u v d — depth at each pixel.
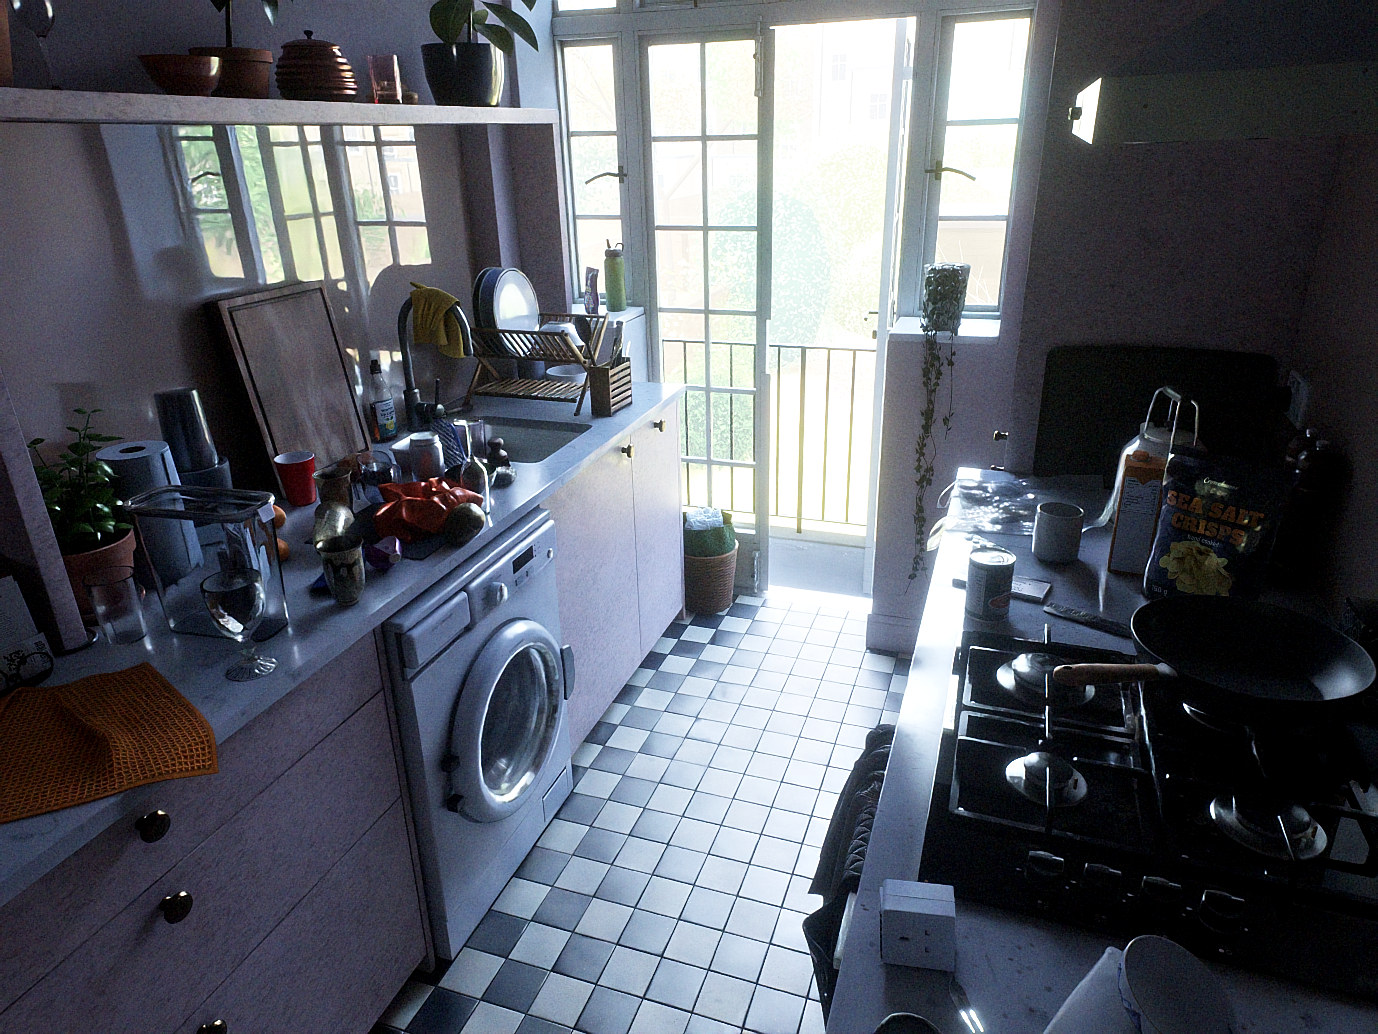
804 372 3.856
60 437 1.783
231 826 1.436
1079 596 1.660
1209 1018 0.768
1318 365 1.792
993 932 0.980
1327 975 0.922
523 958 2.061
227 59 1.893
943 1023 0.884
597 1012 1.933
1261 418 2.009
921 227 2.936
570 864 2.316
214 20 2.019
